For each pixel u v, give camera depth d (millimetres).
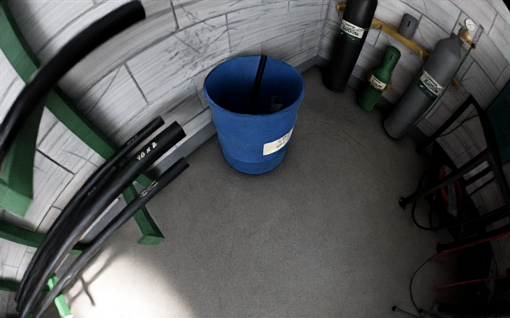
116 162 467
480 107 277
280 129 562
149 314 552
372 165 838
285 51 884
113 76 376
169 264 672
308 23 809
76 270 297
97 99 378
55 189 384
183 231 741
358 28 634
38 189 313
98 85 354
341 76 969
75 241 349
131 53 371
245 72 687
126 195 425
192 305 588
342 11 739
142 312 553
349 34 698
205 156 906
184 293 613
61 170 382
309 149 898
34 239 302
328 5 775
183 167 431
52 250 297
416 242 612
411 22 399
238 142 607
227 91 733
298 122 980
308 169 848
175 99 623
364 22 587
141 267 659
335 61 914
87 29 96
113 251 686
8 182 55
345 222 719
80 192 406
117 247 697
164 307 576
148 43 388
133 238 722
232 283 635
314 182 817
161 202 804
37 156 276
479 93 268
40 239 338
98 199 379
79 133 344
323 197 781
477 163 235
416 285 498
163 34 400
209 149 924
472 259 394
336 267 633
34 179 288
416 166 814
